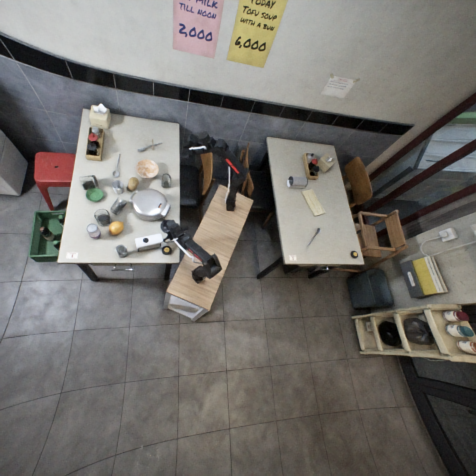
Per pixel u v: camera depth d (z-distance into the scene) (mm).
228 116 2221
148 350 2221
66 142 2375
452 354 1946
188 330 2357
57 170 2129
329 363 2577
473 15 1830
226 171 2906
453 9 1771
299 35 1703
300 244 2113
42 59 1772
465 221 2088
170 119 2209
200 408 2166
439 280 2203
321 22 1659
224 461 2090
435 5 1726
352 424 2431
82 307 2216
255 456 2152
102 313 2236
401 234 2332
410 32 1801
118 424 2006
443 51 1952
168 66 1814
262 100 2109
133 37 1655
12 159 2297
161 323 2322
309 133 2472
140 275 2425
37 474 1872
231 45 1718
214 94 2022
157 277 2457
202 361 2295
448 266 2178
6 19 1649
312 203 2294
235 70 1870
